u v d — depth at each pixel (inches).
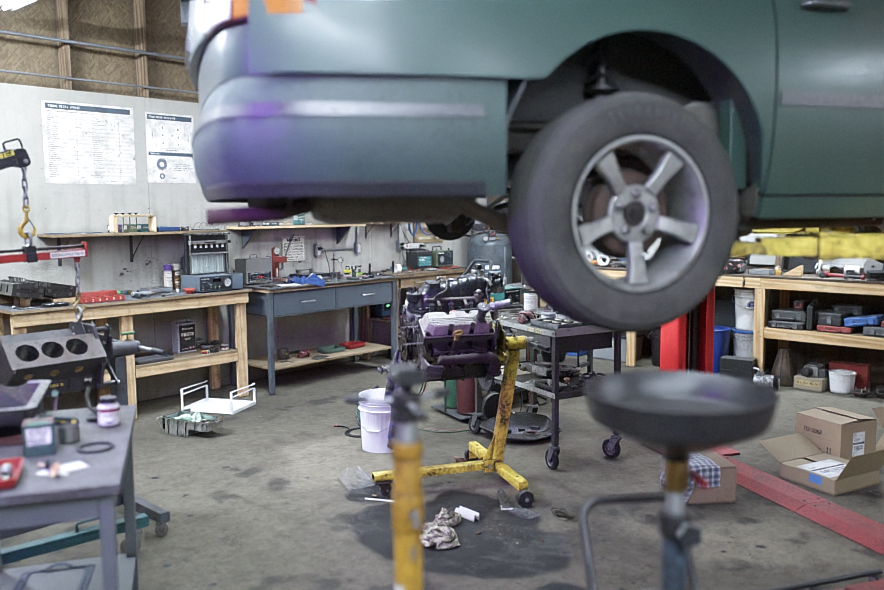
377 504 165.62
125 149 247.05
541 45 81.54
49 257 145.38
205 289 247.25
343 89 77.73
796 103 90.96
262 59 76.63
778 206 94.02
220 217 87.54
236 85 79.73
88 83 242.40
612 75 97.31
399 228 337.96
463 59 79.57
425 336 158.46
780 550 141.92
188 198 264.09
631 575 132.77
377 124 78.07
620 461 192.28
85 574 115.32
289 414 238.99
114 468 91.61
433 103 79.21
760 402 70.10
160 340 259.64
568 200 84.48
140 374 234.60
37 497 84.10
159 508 151.09
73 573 115.93
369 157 78.45
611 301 86.88
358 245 318.60
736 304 284.53
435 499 168.19
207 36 85.18
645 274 88.92
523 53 81.07
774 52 89.76
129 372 231.95
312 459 195.79
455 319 160.03
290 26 76.47
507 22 80.53
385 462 193.00
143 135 251.23
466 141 80.14
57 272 234.09
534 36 81.30
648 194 89.28
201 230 258.20
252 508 163.97
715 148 89.23
